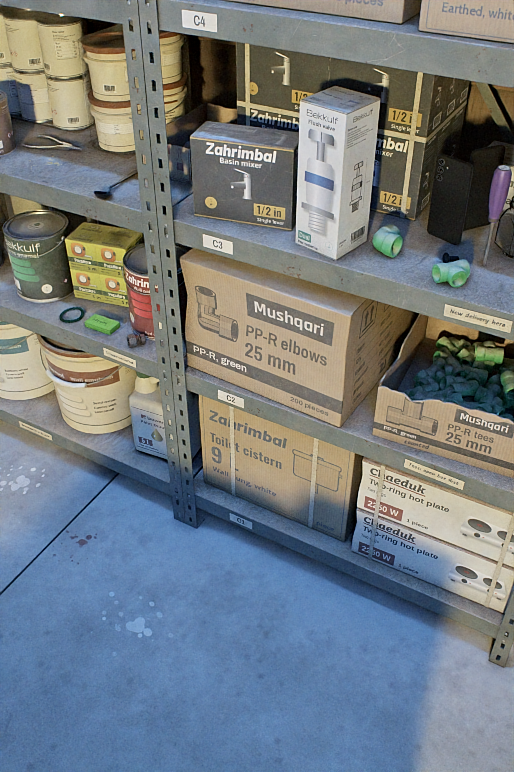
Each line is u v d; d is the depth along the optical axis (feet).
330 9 3.956
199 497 6.828
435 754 5.490
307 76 4.937
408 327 6.100
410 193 5.037
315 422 5.549
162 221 5.177
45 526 7.132
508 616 5.658
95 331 6.401
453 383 5.500
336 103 4.266
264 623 6.335
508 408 5.511
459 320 4.467
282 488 6.424
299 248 4.842
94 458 7.349
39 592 6.563
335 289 5.104
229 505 6.733
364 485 5.818
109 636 6.235
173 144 5.934
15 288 6.922
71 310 6.645
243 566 6.786
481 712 5.736
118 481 7.584
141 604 6.475
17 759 5.451
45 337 6.984
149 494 7.451
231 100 6.923
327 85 4.903
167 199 5.045
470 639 6.220
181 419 6.298
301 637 6.234
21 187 5.713
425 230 5.035
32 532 7.075
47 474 7.654
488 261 4.725
